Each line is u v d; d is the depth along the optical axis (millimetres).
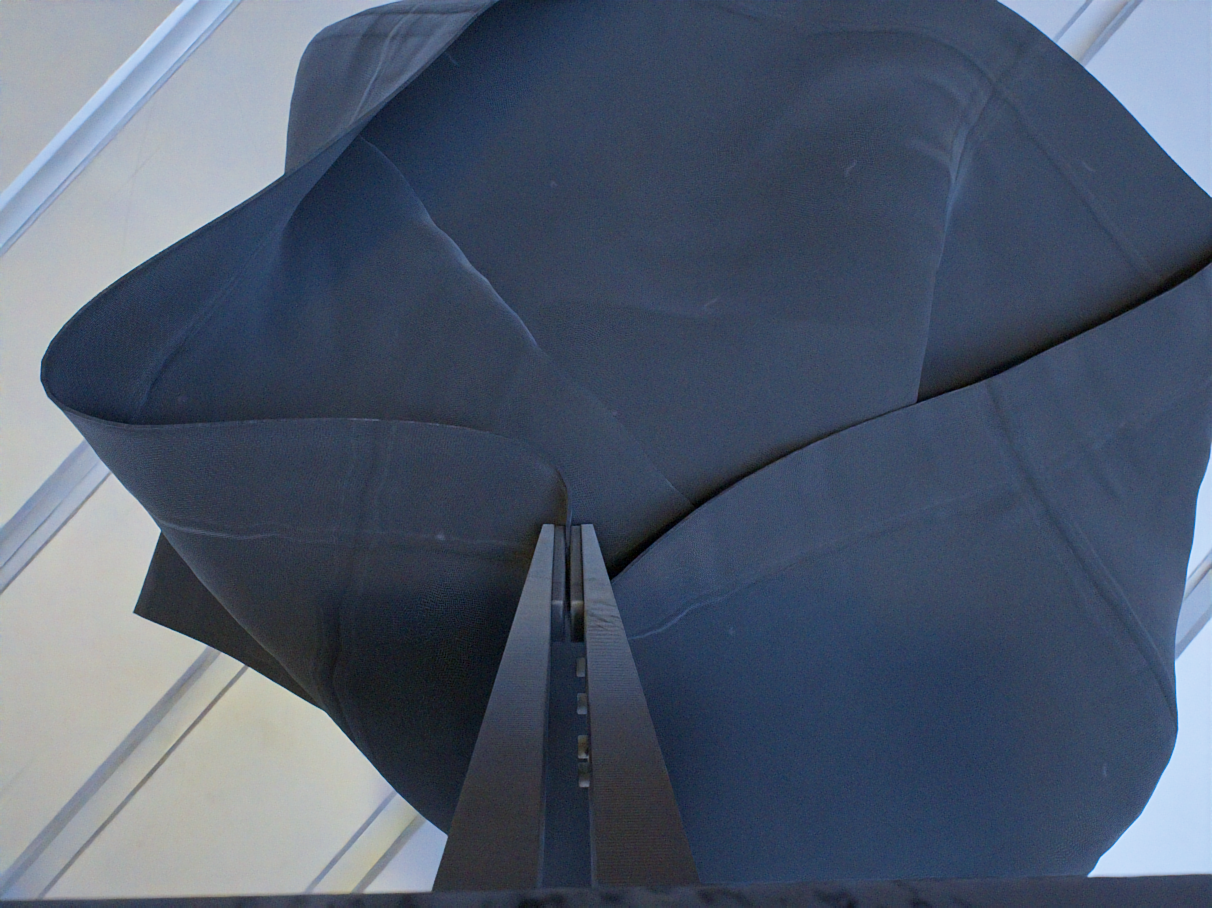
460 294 187
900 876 158
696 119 213
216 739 205
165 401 167
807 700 172
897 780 165
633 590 152
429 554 156
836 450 171
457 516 157
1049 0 217
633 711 94
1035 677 169
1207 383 200
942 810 162
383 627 154
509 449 154
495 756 86
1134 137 214
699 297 189
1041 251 213
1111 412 192
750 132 211
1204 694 210
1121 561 180
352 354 199
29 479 207
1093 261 213
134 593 206
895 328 177
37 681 205
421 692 155
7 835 203
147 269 143
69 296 210
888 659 176
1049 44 215
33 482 207
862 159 187
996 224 213
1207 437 200
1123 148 214
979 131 205
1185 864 208
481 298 185
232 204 211
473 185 211
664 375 178
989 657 173
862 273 179
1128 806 160
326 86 184
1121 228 213
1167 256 212
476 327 182
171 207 211
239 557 155
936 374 211
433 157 211
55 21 213
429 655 155
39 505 210
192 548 155
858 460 174
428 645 155
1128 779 161
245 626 164
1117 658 168
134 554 207
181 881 204
